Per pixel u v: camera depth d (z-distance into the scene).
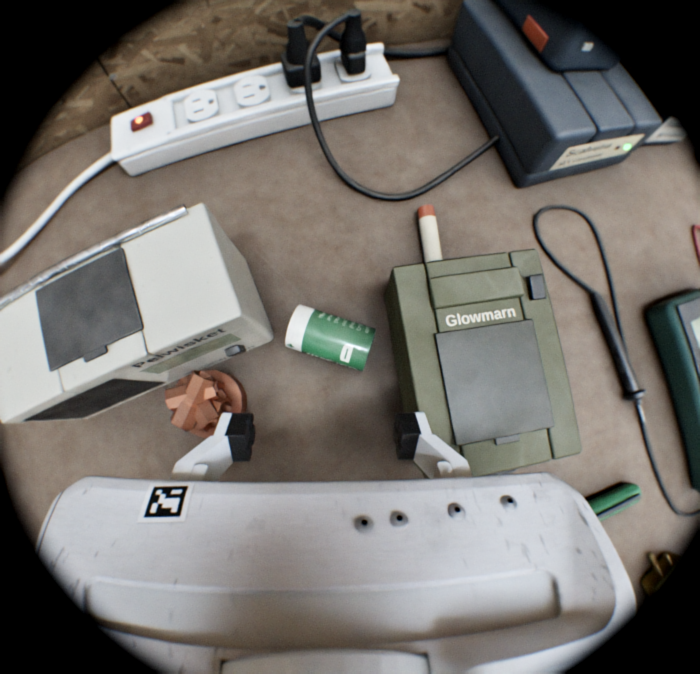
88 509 0.102
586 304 0.274
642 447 0.256
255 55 0.287
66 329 0.172
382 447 0.252
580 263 0.280
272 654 0.068
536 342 0.203
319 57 0.271
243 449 0.154
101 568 0.086
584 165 0.277
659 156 0.304
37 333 0.174
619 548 0.242
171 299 0.179
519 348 0.202
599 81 0.232
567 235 0.284
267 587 0.090
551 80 0.229
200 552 0.096
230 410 0.229
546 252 0.278
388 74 0.276
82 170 0.284
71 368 0.172
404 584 0.093
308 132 0.293
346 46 0.243
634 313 0.274
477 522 0.111
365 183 0.286
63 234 0.273
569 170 0.277
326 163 0.288
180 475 0.127
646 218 0.290
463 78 0.295
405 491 0.120
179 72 0.276
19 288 0.171
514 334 0.204
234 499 0.112
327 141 0.292
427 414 0.198
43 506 0.235
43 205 0.278
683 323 0.236
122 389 0.212
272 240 0.276
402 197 0.279
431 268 0.212
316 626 0.084
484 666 0.067
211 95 0.262
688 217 0.293
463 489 0.122
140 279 0.181
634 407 0.261
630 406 0.261
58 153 0.287
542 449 0.196
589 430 0.258
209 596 0.087
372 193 0.279
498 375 0.199
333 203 0.282
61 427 0.247
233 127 0.269
